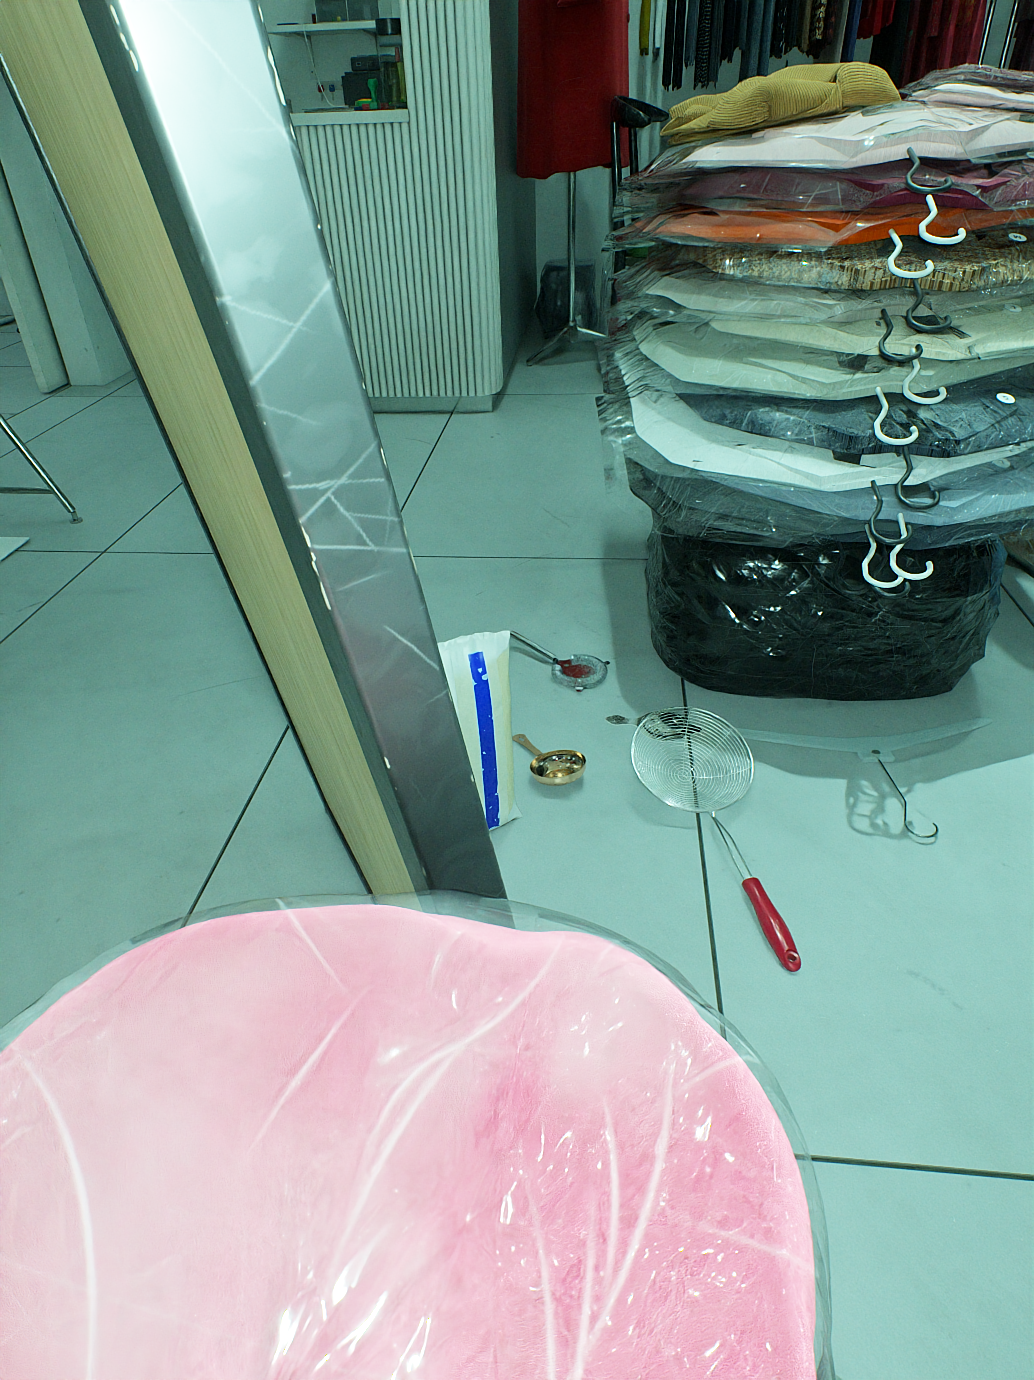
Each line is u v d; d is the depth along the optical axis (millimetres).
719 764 1185
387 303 2473
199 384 361
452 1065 234
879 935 963
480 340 2514
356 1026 243
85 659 1513
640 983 253
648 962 258
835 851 1070
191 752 1282
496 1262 192
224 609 1648
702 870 1053
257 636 902
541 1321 188
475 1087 230
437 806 317
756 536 1197
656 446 1138
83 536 1959
